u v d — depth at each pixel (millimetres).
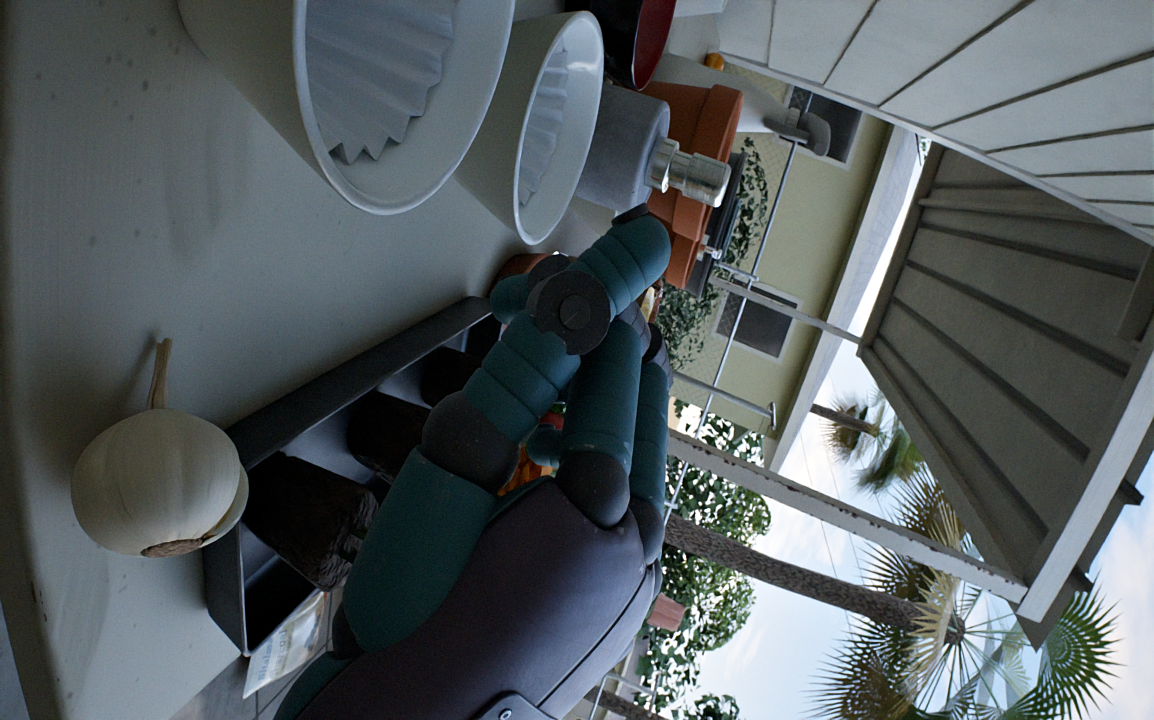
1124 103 672
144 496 152
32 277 137
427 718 114
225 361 225
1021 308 2522
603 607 128
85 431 169
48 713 186
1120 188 1051
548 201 333
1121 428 1468
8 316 134
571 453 132
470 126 202
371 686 114
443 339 355
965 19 695
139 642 216
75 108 134
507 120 246
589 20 270
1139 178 918
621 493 127
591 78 317
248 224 214
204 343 211
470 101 203
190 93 168
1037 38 633
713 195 375
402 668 114
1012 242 2882
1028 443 2157
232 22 128
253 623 264
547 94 324
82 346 160
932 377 3387
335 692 115
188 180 180
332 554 251
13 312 135
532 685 124
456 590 118
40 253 138
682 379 4971
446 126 200
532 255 497
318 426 300
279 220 230
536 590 118
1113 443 1484
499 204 272
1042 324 2376
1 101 115
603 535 125
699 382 4943
